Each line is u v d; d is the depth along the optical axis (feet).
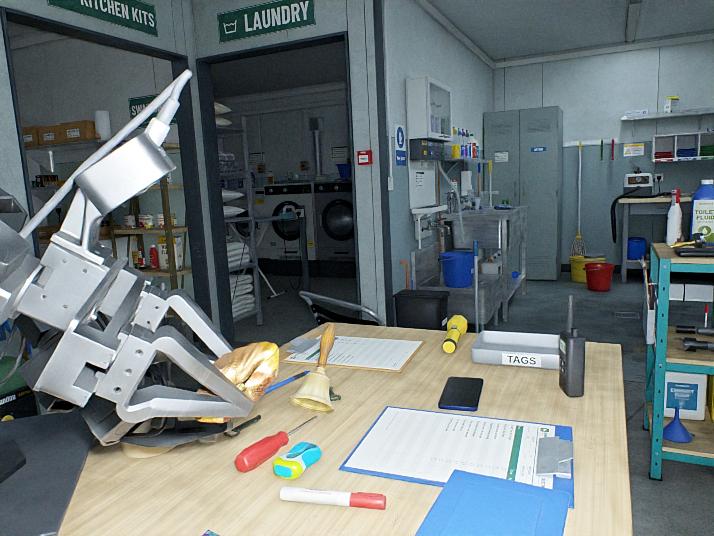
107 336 0.889
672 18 16.625
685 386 7.408
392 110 11.717
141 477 2.572
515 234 15.221
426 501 2.268
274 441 2.712
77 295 1.013
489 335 4.315
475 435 2.796
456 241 14.922
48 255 0.985
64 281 1.002
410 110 12.444
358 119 11.178
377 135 11.057
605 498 2.228
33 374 1.675
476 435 2.796
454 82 16.261
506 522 1.708
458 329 4.420
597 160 20.329
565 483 2.332
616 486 2.308
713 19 16.973
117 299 1.266
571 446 2.529
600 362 3.806
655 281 7.819
